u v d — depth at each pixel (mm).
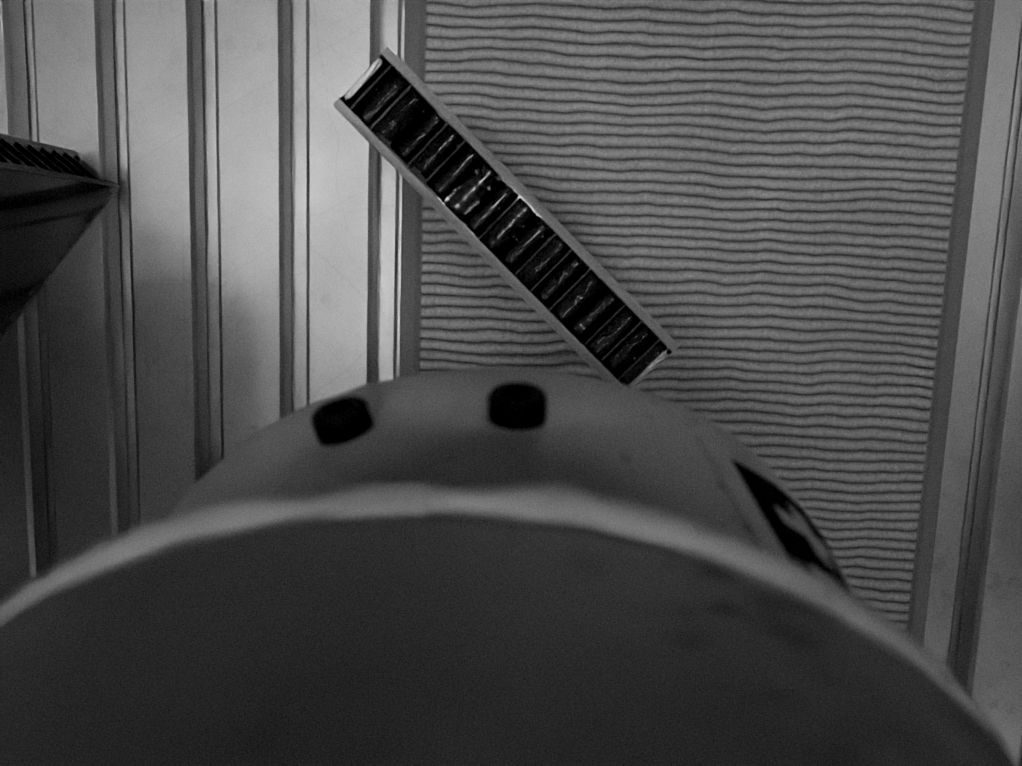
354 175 300
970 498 327
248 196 302
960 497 315
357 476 69
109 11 301
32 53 307
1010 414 310
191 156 301
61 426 314
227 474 81
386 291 318
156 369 311
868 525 314
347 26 293
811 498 312
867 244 299
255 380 311
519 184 202
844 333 303
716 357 305
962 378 308
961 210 297
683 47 290
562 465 69
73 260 306
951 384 306
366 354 309
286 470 74
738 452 85
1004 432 311
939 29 288
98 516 319
